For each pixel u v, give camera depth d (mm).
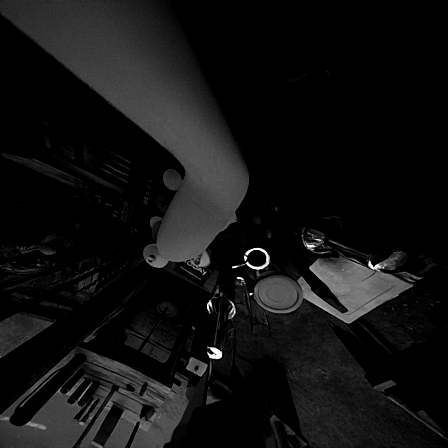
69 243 1525
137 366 1058
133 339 2080
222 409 79
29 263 1885
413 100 914
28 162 634
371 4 847
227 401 83
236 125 1061
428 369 696
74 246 1497
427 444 1688
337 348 1576
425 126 939
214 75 1000
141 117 51
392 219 1105
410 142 964
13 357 231
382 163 1008
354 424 1829
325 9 568
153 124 52
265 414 106
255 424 89
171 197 399
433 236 1108
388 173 1021
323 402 1842
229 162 74
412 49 869
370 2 846
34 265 1896
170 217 110
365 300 614
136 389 1102
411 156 983
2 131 454
